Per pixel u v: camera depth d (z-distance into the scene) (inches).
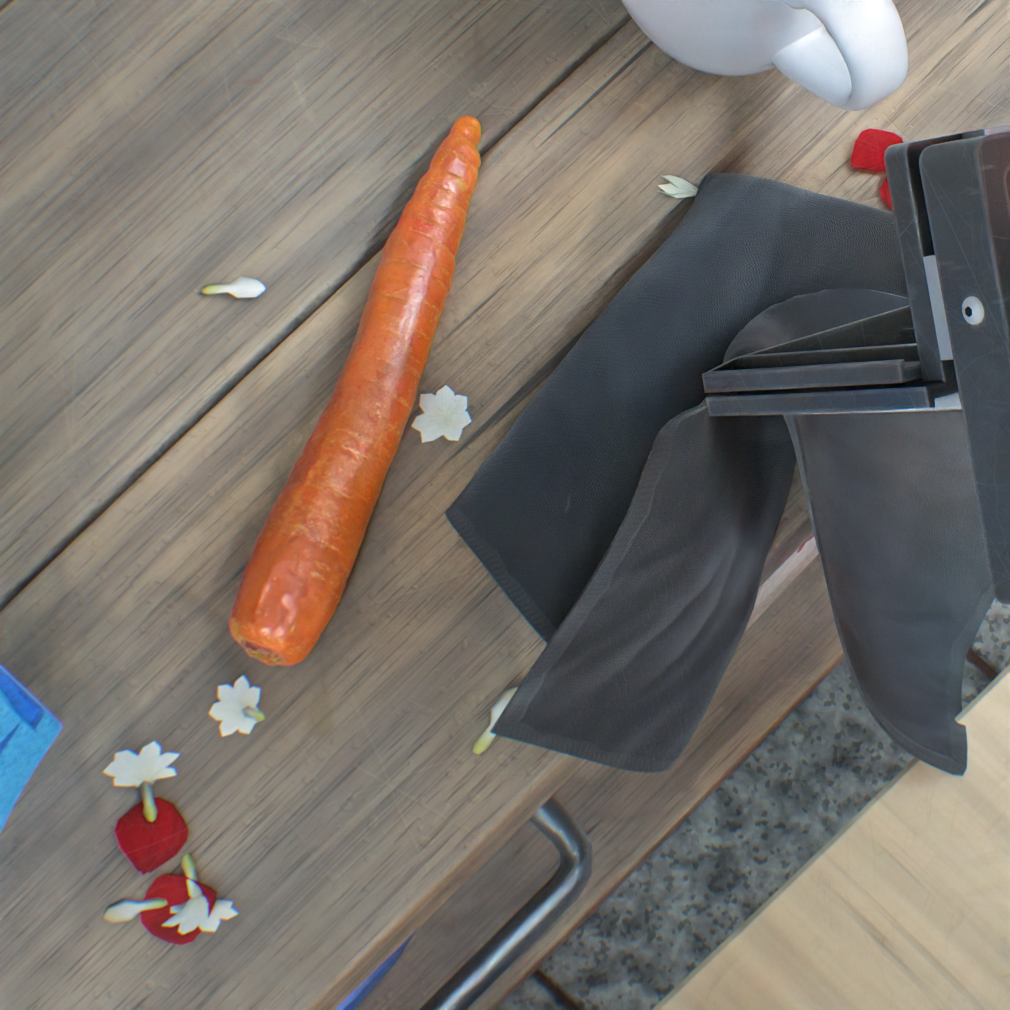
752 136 29.25
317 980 25.61
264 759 26.47
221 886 25.95
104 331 28.23
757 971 25.92
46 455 27.67
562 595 27.01
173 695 26.70
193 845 26.10
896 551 28.13
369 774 26.45
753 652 50.92
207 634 26.96
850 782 55.43
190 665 26.83
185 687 26.74
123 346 28.17
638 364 27.31
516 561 26.84
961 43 29.75
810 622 51.17
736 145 29.21
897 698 26.77
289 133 29.17
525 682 24.58
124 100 29.29
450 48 29.61
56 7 29.73
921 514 28.38
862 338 23.96
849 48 25.72
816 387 23.12
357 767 26.47
